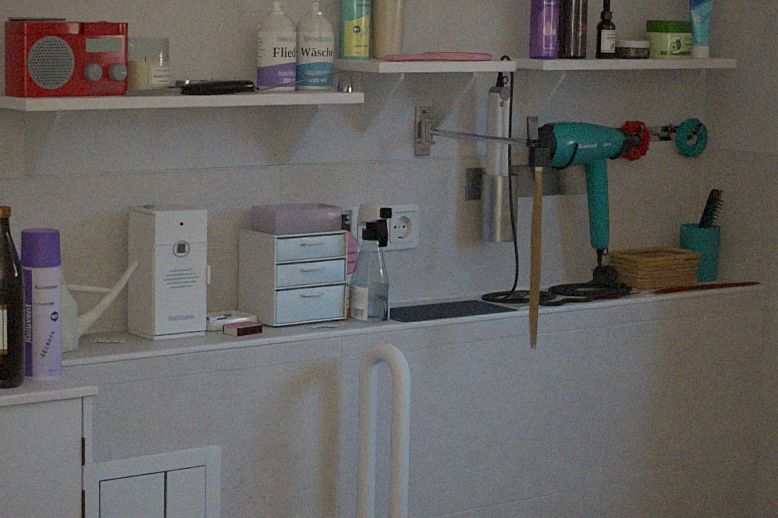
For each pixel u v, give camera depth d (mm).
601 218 3690
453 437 3401
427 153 3529
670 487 3744
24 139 3051
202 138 3247
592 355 3576
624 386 3635
